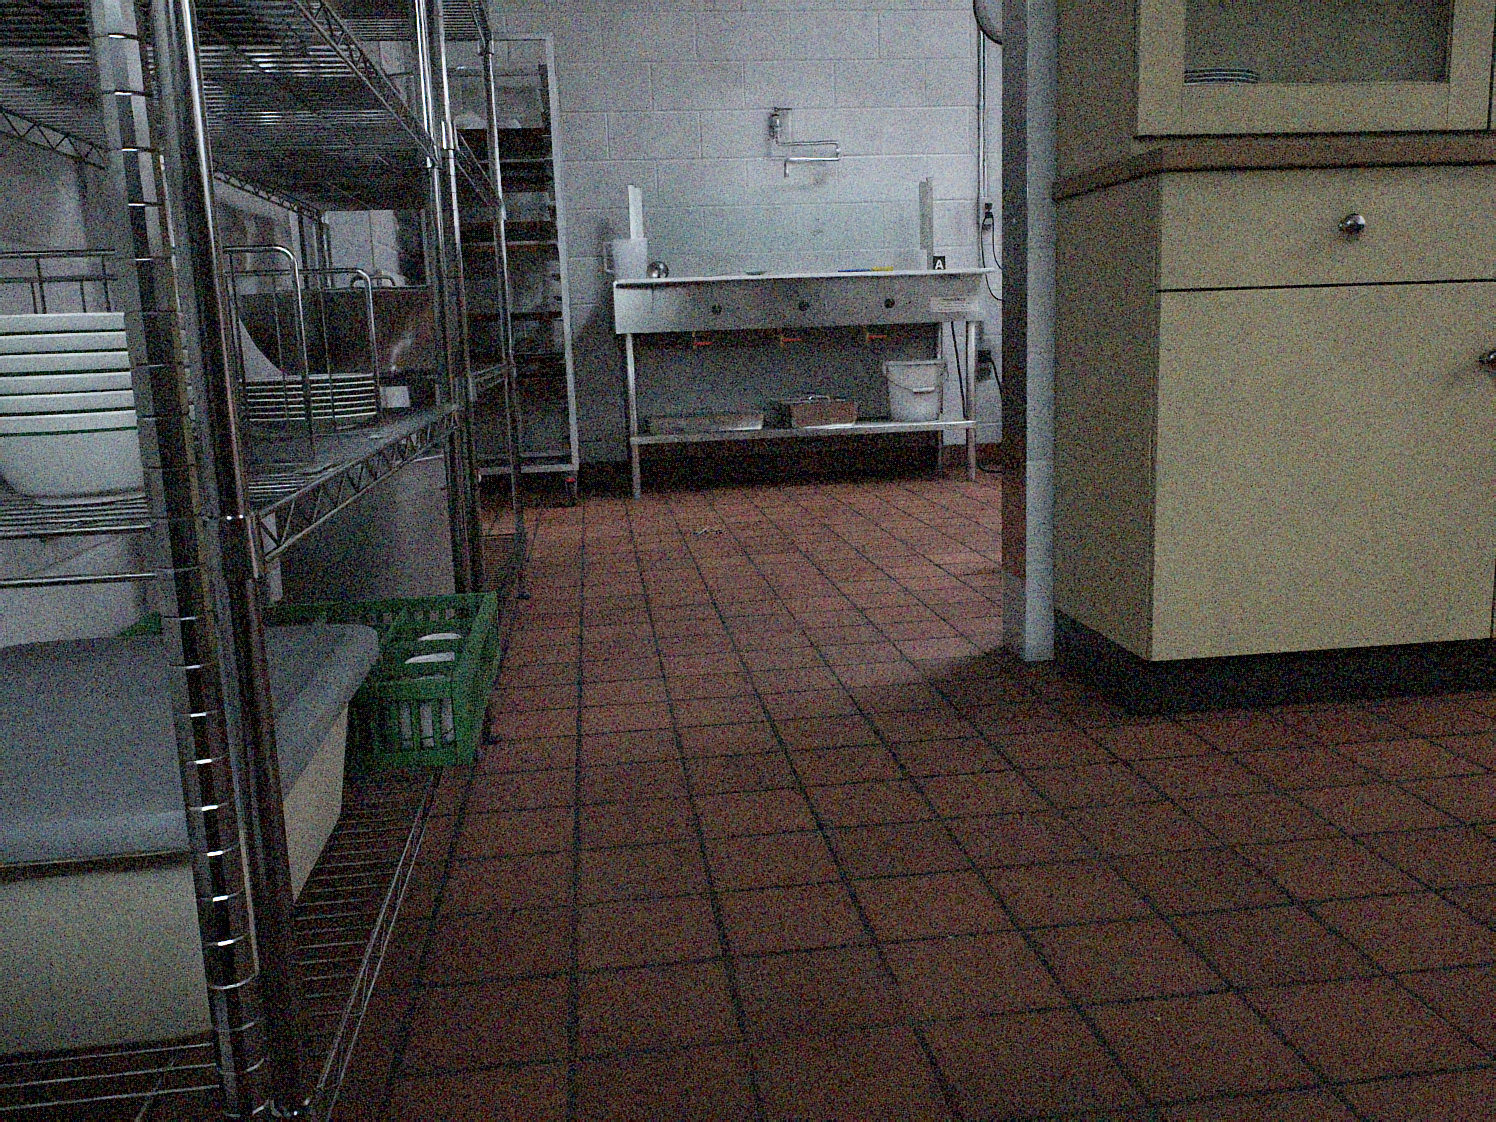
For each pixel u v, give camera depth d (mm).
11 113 1466
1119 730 2019
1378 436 1982
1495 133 2033
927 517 4308
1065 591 2350
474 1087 1119
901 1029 1186
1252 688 2108
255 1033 687
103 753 935
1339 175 1899
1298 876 1476
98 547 1736
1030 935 1358
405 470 2099
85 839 792
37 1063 861
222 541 720
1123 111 1982
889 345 5678
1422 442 1993
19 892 823
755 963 1319
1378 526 2009
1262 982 1246
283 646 1248
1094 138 2099
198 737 648
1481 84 1995
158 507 626
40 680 1151
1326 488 1986
